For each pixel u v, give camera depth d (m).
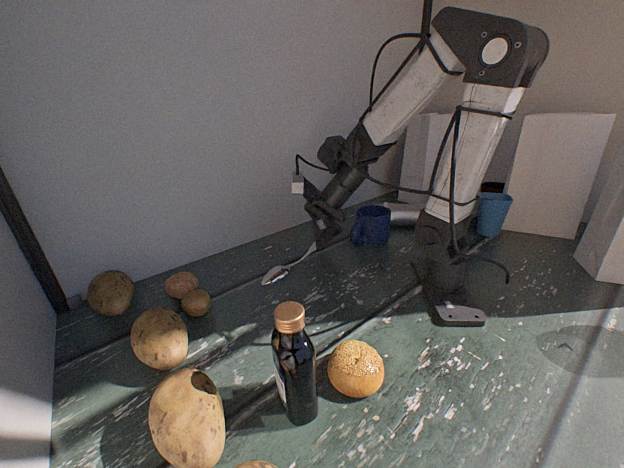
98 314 0.508
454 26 0.352
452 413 0.320
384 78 0.881
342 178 0.595
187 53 0.534
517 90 0.356
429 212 0.467
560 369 0.364
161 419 0.273
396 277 0.568
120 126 0.504
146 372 0.390
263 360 0.399
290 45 0.657
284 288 0.552
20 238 0.451
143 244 0.587
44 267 0.481
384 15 0.806
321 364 0.388
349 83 0.800
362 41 0.784
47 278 0.491
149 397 0.356
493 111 0.362
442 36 0.365
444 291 0.500
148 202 0.569
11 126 0.422
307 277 0.583
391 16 0.823
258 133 0.673
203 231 0.660
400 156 1.056
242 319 0.478
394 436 0.301
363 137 0.523
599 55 0.651
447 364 0.379
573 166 0.621
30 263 0.468
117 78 0.482
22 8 0.396
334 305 0.499
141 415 0.336
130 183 0.540
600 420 0.306
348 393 0.335
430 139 0.833
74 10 0.427
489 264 0.594
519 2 0.730
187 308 0.463
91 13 0.439
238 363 0.397
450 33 0.357
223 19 0.555
